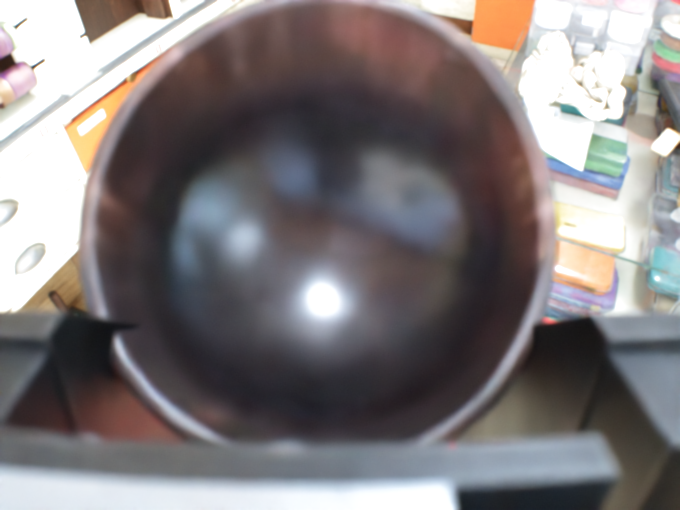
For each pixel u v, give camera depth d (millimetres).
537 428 74
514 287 86
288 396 92
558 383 68
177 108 90
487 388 74
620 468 52
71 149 1189
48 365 54
